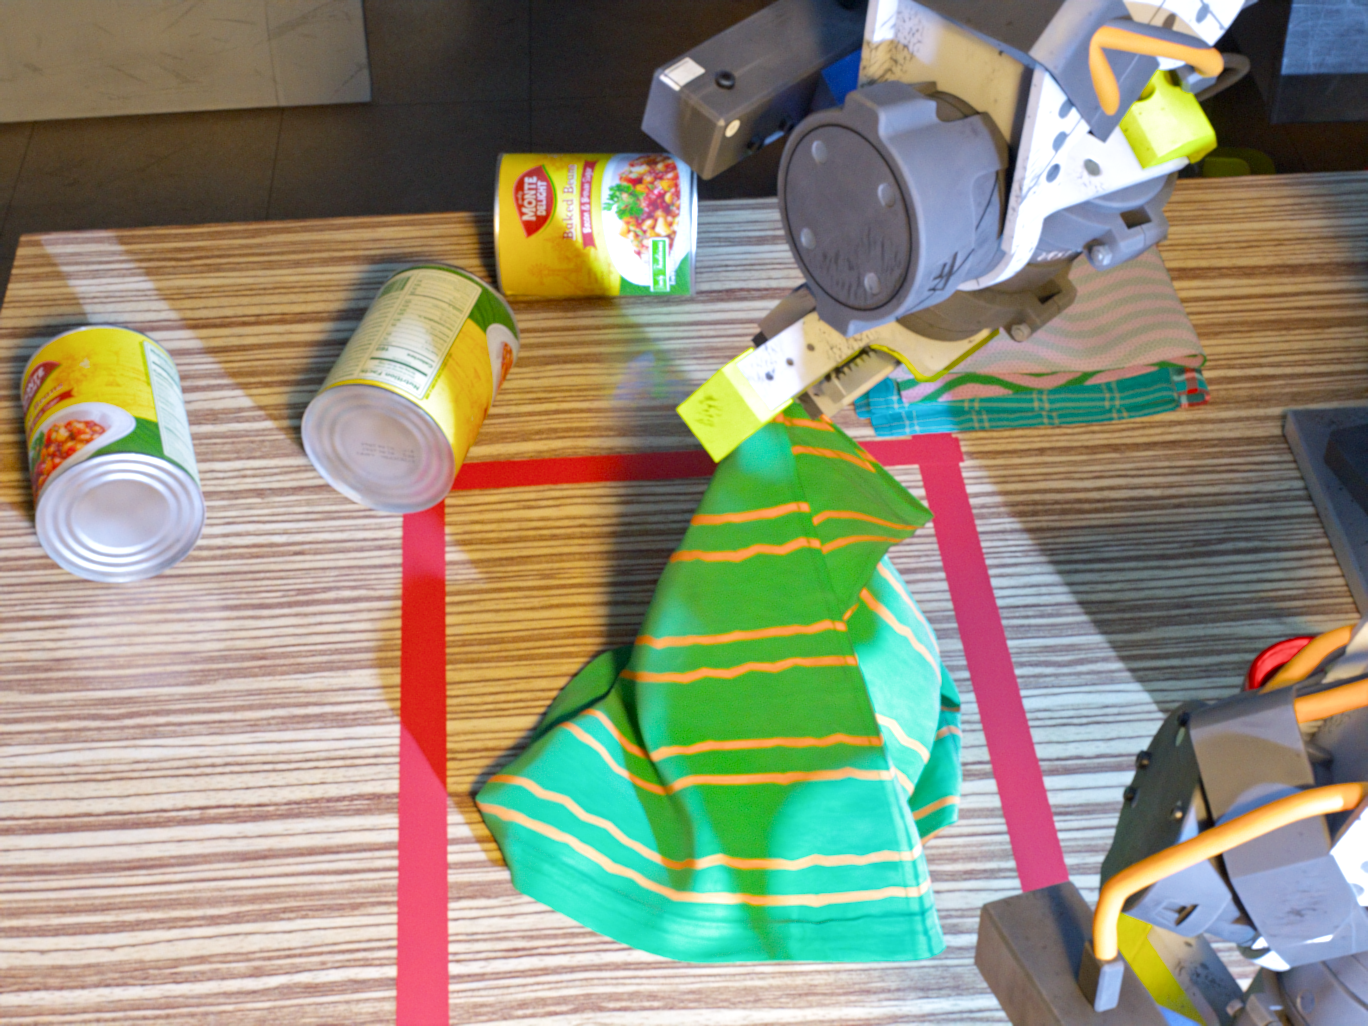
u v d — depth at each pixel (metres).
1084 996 0.646
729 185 2.758
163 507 1.067
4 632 1.059
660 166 1.211
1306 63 1.472
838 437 0.856
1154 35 0.627
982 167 0.652
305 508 1.123
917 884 0.920
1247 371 1.199
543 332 1.229
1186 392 1.173
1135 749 0.999
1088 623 1.058
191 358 1.215
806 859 0.935
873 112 0.641
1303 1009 0.652
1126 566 1.087
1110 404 1.168
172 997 0.903
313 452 1.111
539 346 1.220
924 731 0.966
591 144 2.829
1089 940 0.638
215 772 0.993
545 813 0.944
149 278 1.270
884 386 1.177
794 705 0.922
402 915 0.933
